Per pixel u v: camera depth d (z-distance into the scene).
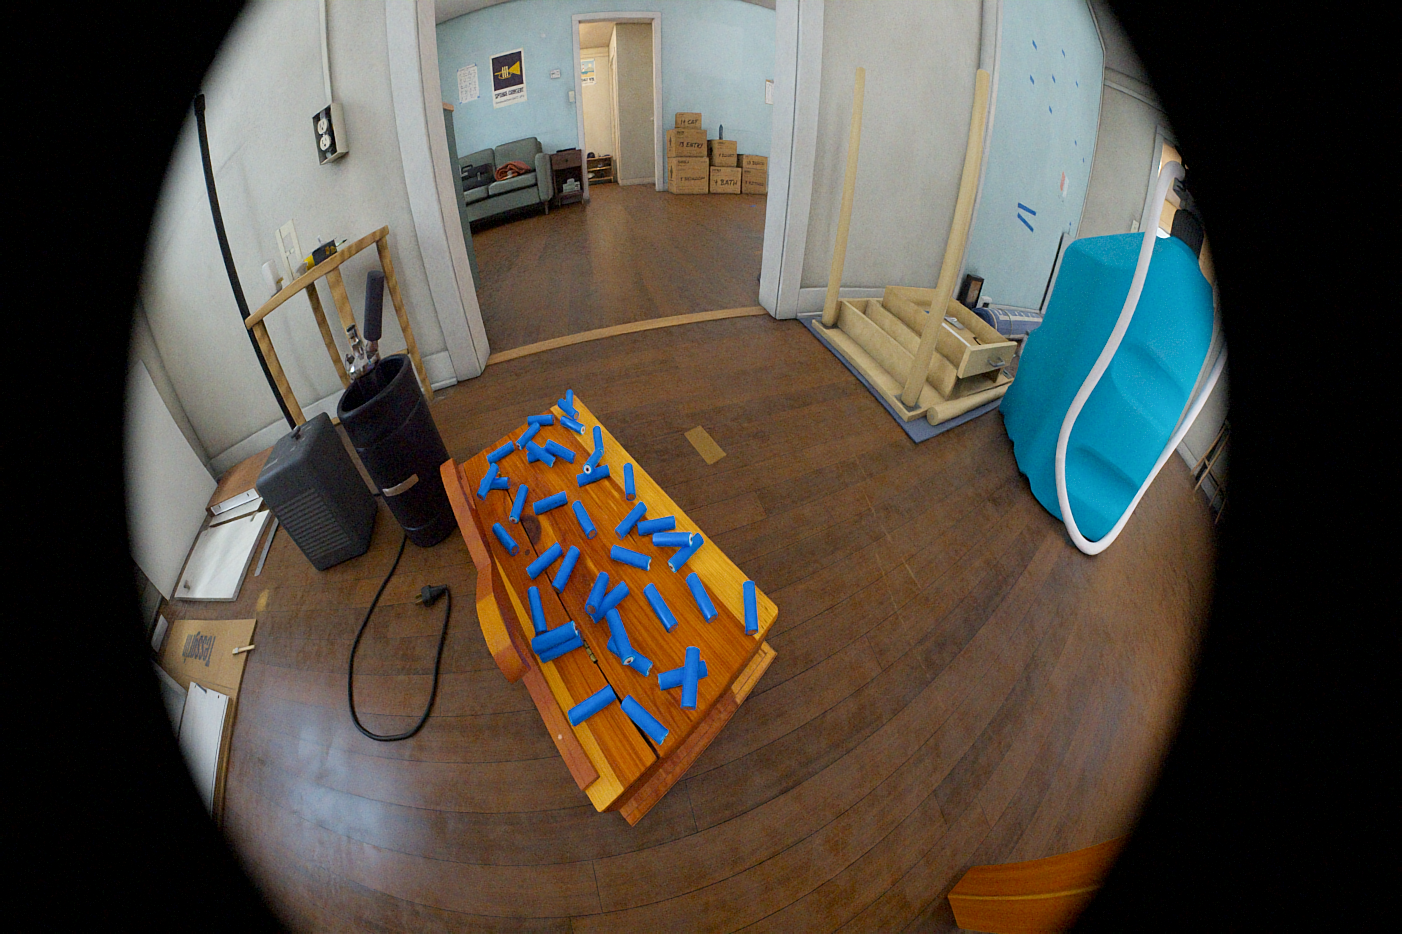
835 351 0.959
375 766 0.245
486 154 2.914
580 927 0.183
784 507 0.579
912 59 0.653
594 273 1.499
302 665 0.291
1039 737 0.221
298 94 0.263
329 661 0.318
